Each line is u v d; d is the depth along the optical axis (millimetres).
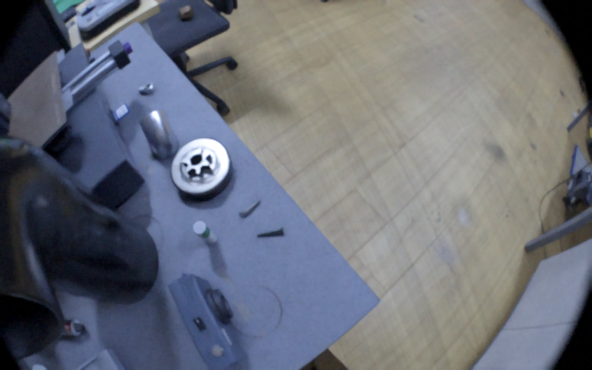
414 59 1478
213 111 413
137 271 277
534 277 871
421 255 1065
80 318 298
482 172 1196
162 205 360
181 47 907
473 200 1144
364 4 1706
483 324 930
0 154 95
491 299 968
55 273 159
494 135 1280
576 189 989
